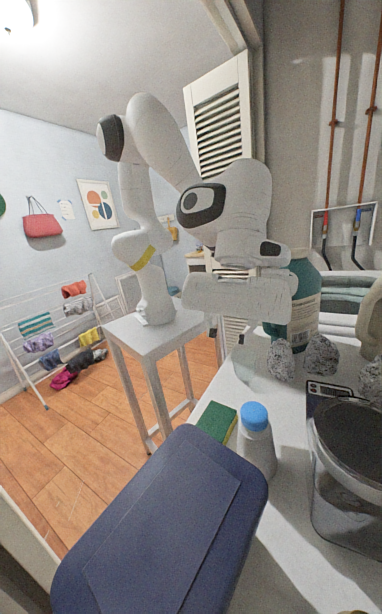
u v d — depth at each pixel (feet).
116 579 0.551
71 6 3.562
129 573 0.557
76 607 0.521
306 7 2.989
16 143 6.134
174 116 7.710
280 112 3.567
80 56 4.557
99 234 8.600
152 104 1.483
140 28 4.148
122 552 0.596
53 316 7.298
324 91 3.211
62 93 5.589
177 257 11.425
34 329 5.736
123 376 3.401
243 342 1.166
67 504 3.555
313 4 2.947
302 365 1.620
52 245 7.127
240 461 0.773
